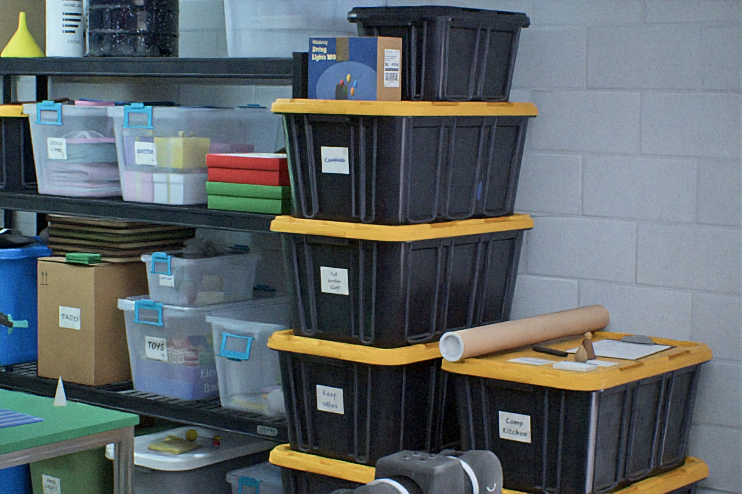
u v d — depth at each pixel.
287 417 4.857
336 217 4.685
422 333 4.728
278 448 4.872
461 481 2.533
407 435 4.702
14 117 5.917
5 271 6.018
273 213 5.132
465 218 4.835
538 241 5.223
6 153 5.980
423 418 4.752
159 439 5.845
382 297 4.593
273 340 4.803
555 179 5.166
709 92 4.811
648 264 4.976
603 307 5.008
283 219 4.762
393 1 5.524
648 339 4.807
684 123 4.866
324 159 4.676
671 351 4.704
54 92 6.657
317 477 4.739
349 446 4.718
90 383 5.698
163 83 6.258
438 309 4.773
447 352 4.434
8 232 6.822
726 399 4.843
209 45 6.085
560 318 4.796
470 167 4.828
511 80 4.976
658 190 4.937
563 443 4.294
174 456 5.581
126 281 5.777
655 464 4.639
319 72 4.687
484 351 4.483
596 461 4.322
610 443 4.394
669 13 4.872
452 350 4.423
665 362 4.513
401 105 4.491
